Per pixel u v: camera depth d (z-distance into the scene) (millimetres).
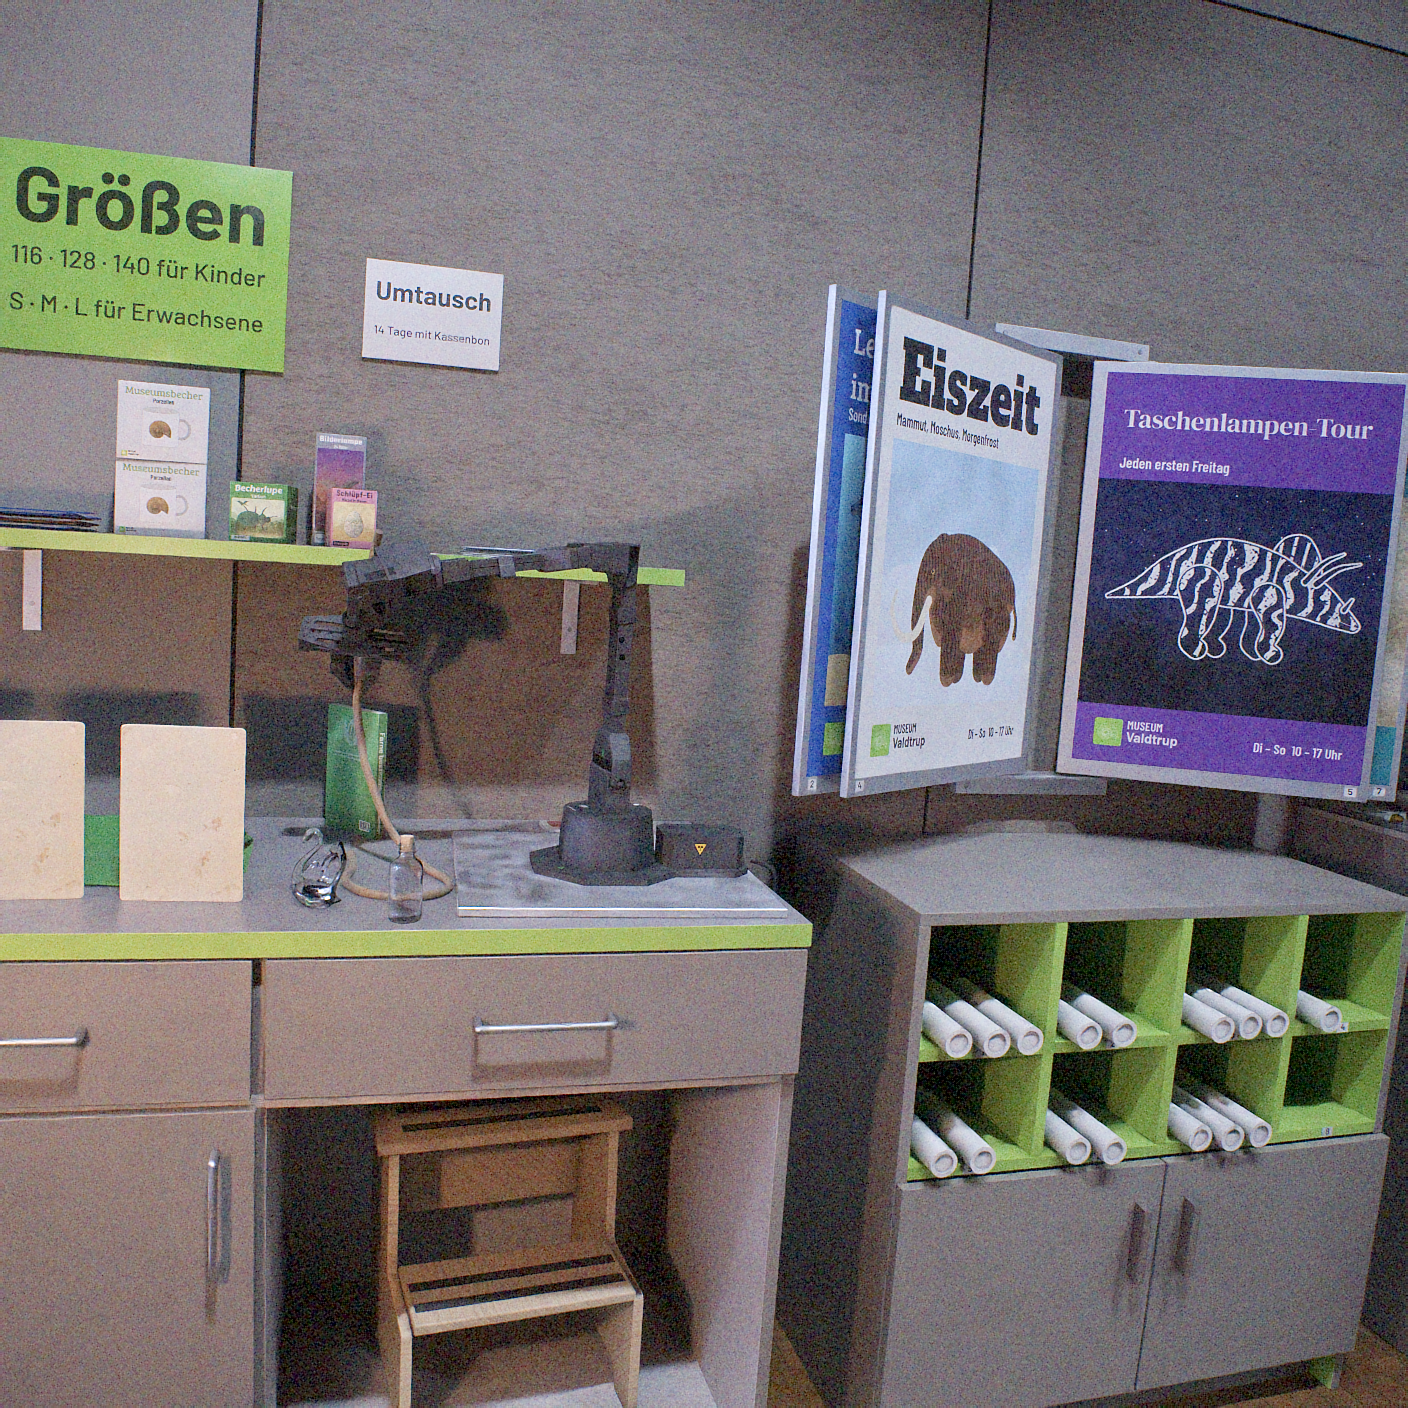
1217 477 2111
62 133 1702
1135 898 1833
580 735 2023
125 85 1717
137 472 1636
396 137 1829
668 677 2053
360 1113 1983
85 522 1705
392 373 1871
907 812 2208
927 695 1940
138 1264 1341
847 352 1760
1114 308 2202
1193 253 2235
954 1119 1799
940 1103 1853
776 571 2083
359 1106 1981
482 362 1900
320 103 1793
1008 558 2070
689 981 1484
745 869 1695
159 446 1638
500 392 1920
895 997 1742
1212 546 2124
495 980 1417
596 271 1938
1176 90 2185
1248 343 2291
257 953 1339
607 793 1629
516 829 1935
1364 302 2356
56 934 1277
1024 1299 1782
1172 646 2155
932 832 2228
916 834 2202
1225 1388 2014
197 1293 1363
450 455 1911
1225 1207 1869
